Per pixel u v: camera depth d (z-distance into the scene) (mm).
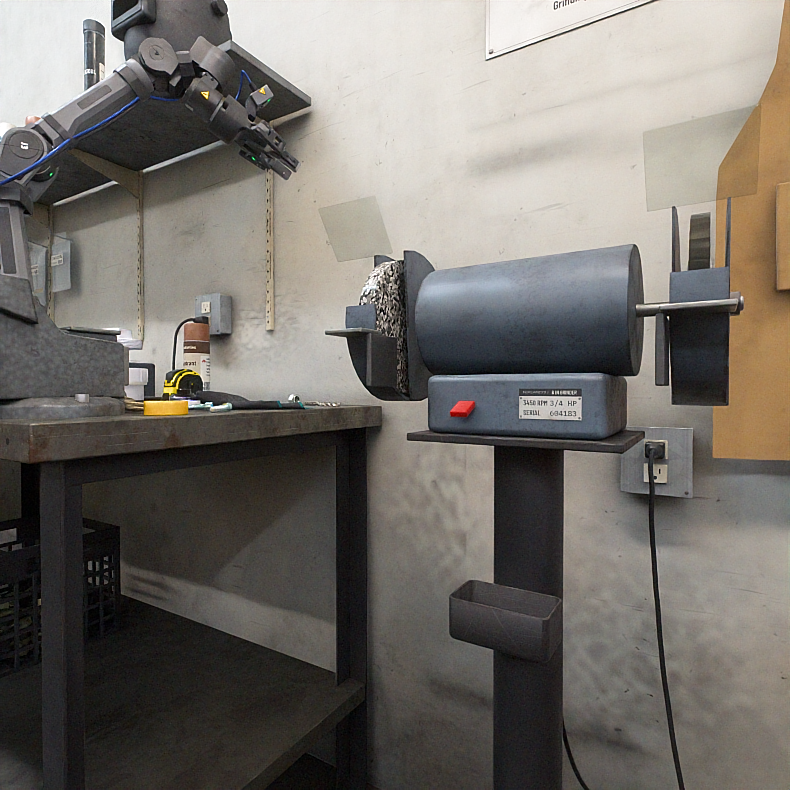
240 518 1412
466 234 1049
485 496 1035
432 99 1086
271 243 1327
